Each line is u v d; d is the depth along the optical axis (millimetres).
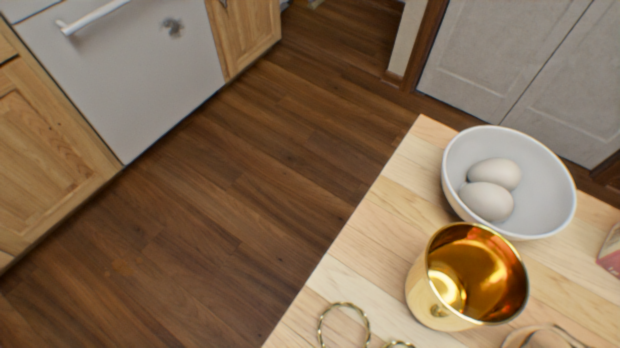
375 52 1976
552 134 1522
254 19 1552
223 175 1475
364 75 1862
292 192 1439
